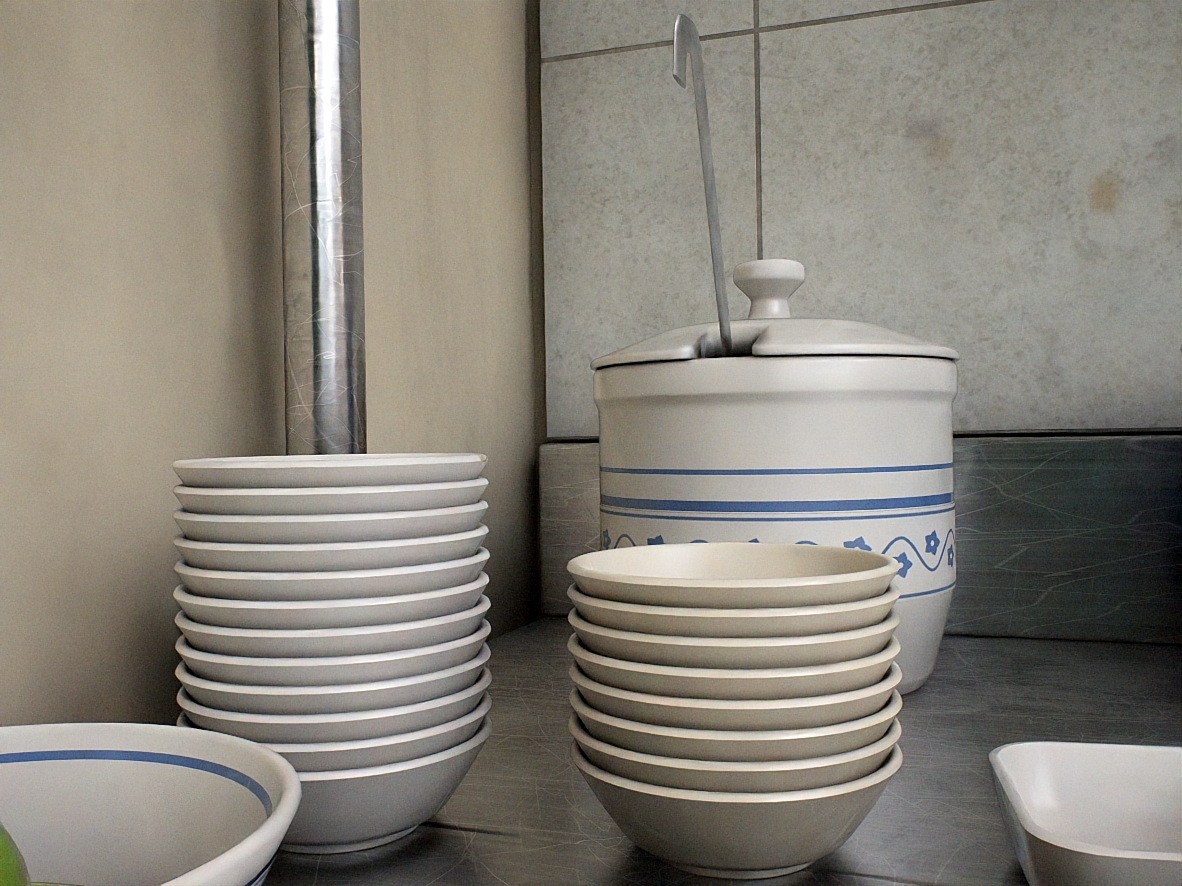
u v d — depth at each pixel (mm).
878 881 233
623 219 571
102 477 307
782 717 218
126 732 196
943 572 394
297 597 238
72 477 297
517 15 583
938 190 518
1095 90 495
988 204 511
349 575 237
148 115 326
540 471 573
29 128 285
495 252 553
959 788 292
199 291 346
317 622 237
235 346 362
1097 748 253
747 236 549
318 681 237
